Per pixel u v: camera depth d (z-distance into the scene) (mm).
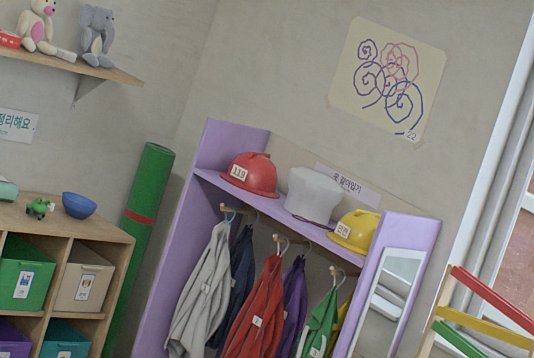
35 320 4611
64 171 4956
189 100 5323
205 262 4834
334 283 4525
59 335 4927
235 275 4915
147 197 5088
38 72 4703
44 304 4591
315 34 4993
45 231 4444
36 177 4860
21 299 4475
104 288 4783
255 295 4700
